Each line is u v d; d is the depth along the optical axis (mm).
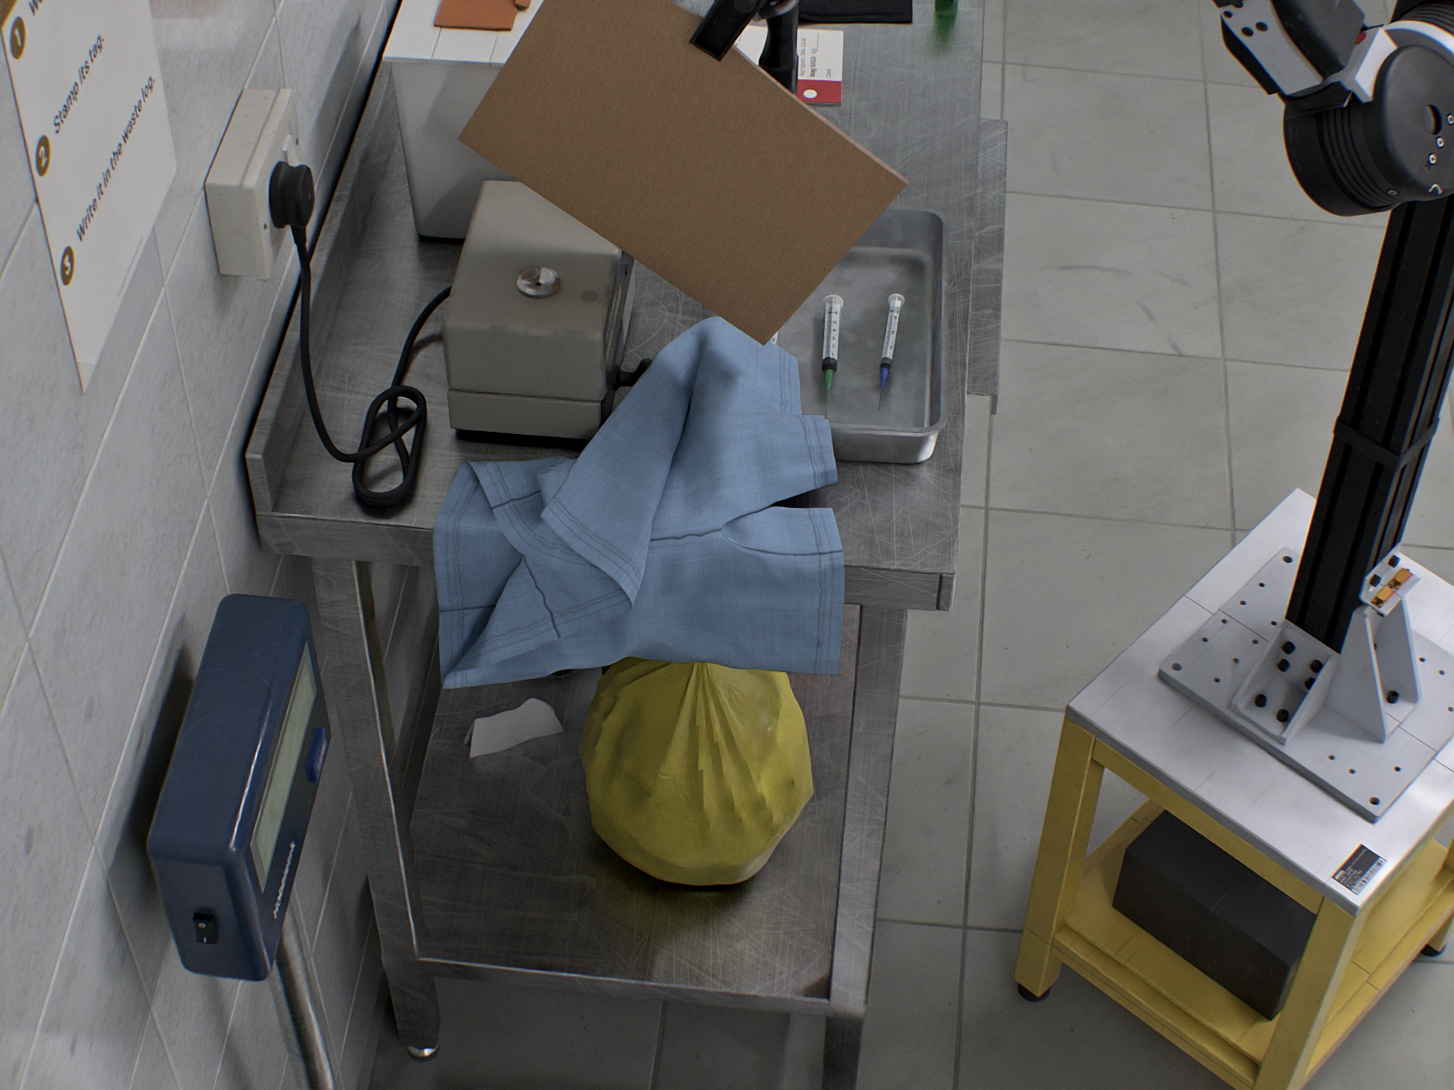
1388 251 1753
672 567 1764
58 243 1324
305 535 1795
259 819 1524
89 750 1460
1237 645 2136
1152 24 3589
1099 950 2325
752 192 1714
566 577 1772
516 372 1780
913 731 2681
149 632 1569
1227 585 2197
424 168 1930
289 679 1584
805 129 1656
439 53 1845
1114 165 3356
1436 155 1498
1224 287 3185
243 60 1666
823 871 2314
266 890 1558
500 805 2364
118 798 1526
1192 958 2287
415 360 1892
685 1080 2382
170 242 1538
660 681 2200
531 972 2237
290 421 1812
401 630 2431
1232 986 2264
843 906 2097
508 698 2455
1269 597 2174
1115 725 2088
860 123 2098
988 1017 2432
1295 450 2980
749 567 1758
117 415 1463
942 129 2093
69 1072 1452
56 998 1421
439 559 1790
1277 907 2221
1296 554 2210
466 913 2278
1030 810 2608
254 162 1612
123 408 1473
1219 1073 2256
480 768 2395
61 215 1324
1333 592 2004
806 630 1794
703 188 1727
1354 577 1975
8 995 1333
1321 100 1488
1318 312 3154
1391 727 2065
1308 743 2061
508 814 2357
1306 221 3282
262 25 1705
